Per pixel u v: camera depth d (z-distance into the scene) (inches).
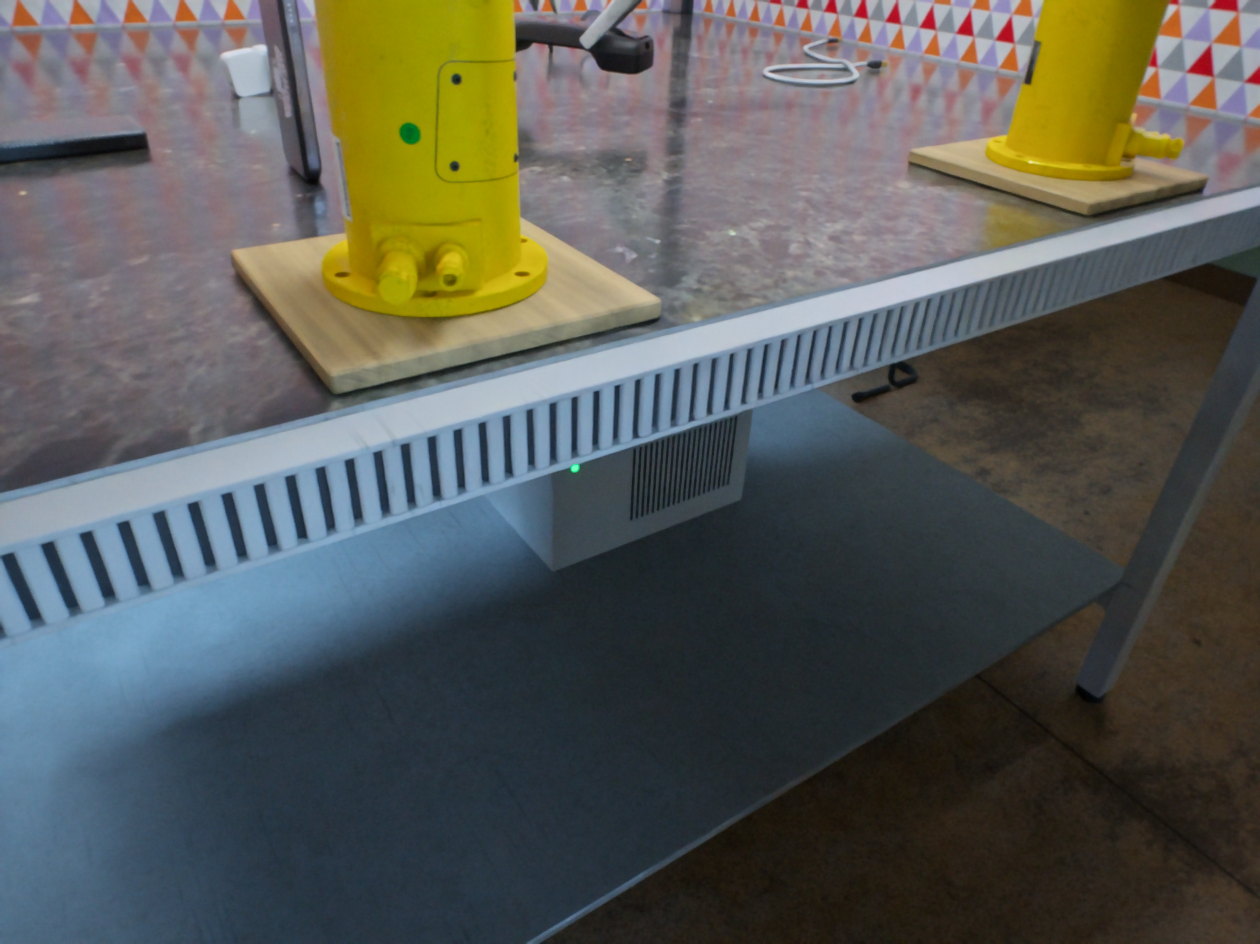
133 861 34.84
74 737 39.70
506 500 53.69
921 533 55.41
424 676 43.66
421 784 38.40
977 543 54.77
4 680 42.30
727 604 49.06
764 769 39.83
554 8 34.84
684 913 43.51
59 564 12.88
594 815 37.47
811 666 45.34
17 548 12.28
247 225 23.37
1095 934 43.47
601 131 34.36
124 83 38.37
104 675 42.84
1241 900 45.30
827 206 27.08
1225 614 64.09
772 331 19.30
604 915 43.26
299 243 21.01
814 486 59.38
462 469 16.25
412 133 16.30
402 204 17.04
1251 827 49.00
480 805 37.65
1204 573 68.04
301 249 20.67
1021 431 85.56
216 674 43.19
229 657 44.17
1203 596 65.70
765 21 65.54
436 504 16.10
